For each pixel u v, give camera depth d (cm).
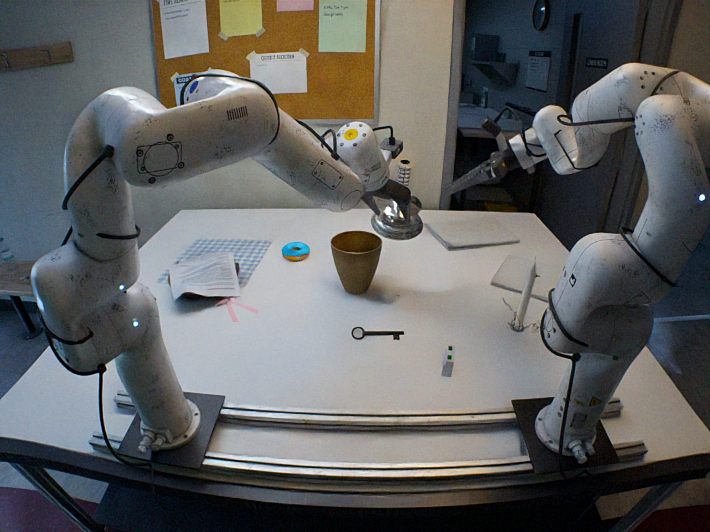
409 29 141.7
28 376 76.8
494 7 403.8
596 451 61.2
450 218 165.4
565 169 68.8
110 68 146.3
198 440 64.4
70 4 130.7
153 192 177.5
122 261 44.5
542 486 60.0
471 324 102.0
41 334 201.8
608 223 193.5
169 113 34.0
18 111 153.2
